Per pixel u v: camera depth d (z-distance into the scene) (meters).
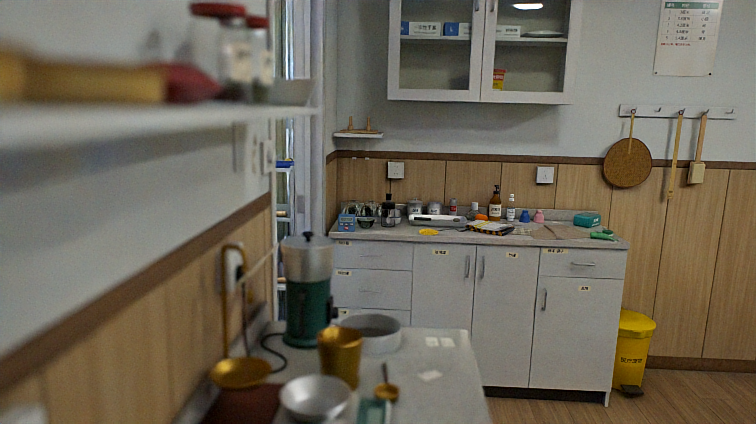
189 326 0.975
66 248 0.619
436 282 2.562
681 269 2.949
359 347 1.124
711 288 2.964
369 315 1.441
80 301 0.649
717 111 2.767
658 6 2.699
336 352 1.099
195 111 0.528
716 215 2.882
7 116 0.281
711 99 2.772
